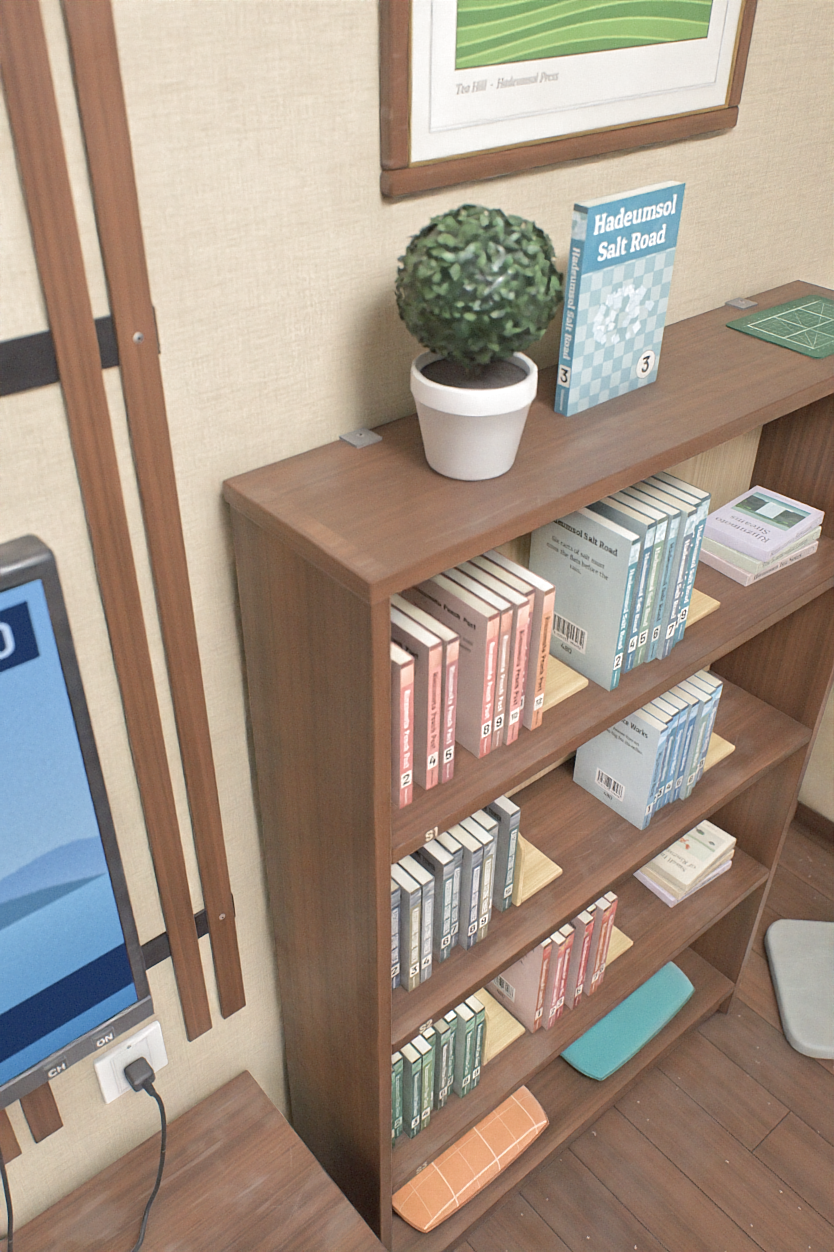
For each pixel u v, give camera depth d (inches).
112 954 39.83
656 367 44.32
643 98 42.62
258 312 35.95
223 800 46.12
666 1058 79.07
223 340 35.55
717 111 45.71
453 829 48.70
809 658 63.21
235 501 37.04
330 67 33.54
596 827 58.28
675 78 43.27
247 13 31.03
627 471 38.41
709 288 52.27
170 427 35.75
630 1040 73.32
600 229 38.09
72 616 36.65
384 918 42.00
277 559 36.66
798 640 63.33
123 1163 51.74
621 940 67.10
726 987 79.51
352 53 33.82
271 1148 52.43
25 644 31.12
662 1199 70.76
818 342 48.28
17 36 27.09
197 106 31.32
